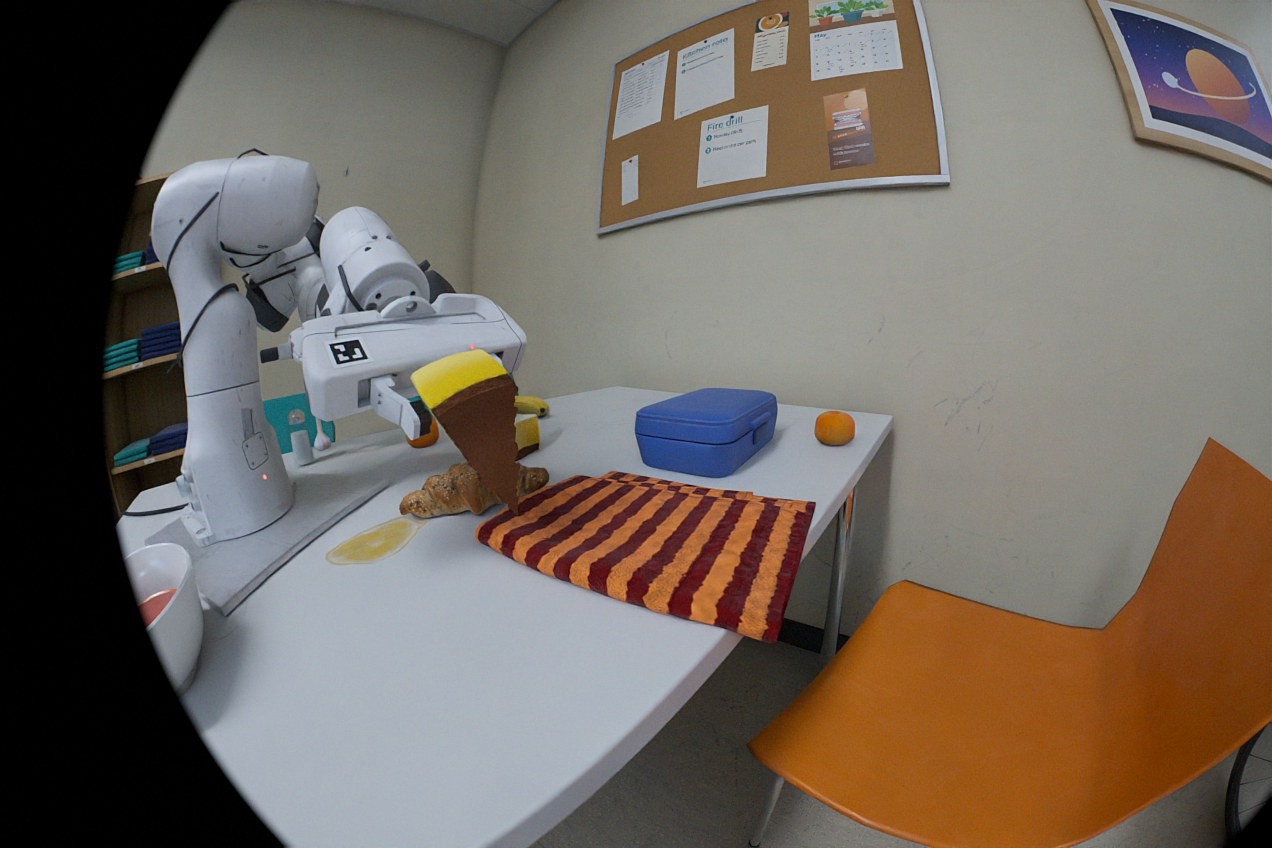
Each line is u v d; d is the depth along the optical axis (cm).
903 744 30.5
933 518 76.8
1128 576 54.6
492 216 147.7
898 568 81.9
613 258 110.1
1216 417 42.3
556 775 9.2
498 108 143.1
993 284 65.1
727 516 31.6
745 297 90.9
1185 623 18.7
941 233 68.2
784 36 73.0
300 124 56.9
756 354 91.7
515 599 20.2
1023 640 42.8
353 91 74.7
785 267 85.1
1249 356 35.8
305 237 30.5
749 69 79.1
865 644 48.1
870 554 84.9
